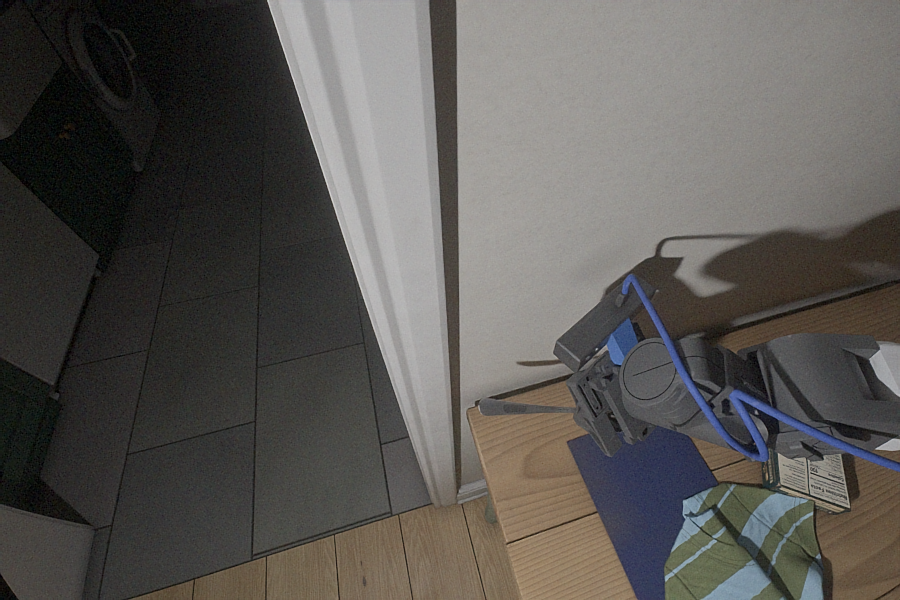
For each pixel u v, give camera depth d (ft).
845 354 0.955
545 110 0.920
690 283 1.831
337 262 5.994
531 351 1.899
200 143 7.830
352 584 3.640
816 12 0.924
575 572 1.649
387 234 0.993
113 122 6.658
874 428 0.876
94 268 5.424
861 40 1.026
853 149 1.388
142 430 4.470
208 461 4.275
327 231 6.385
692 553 1.657
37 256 4.574
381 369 4.948
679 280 1.776
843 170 1.472
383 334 1.348
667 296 1.867
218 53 10.236
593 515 1.776
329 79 0.690
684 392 0.989
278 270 5.893
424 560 3.755
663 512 1.776
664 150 1.127
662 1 0.803
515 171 1.033
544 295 1.543
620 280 1.623
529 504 1.802
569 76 0.871
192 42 10.622
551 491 1.835
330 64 0.675
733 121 1.117
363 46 0.652
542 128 0.955
